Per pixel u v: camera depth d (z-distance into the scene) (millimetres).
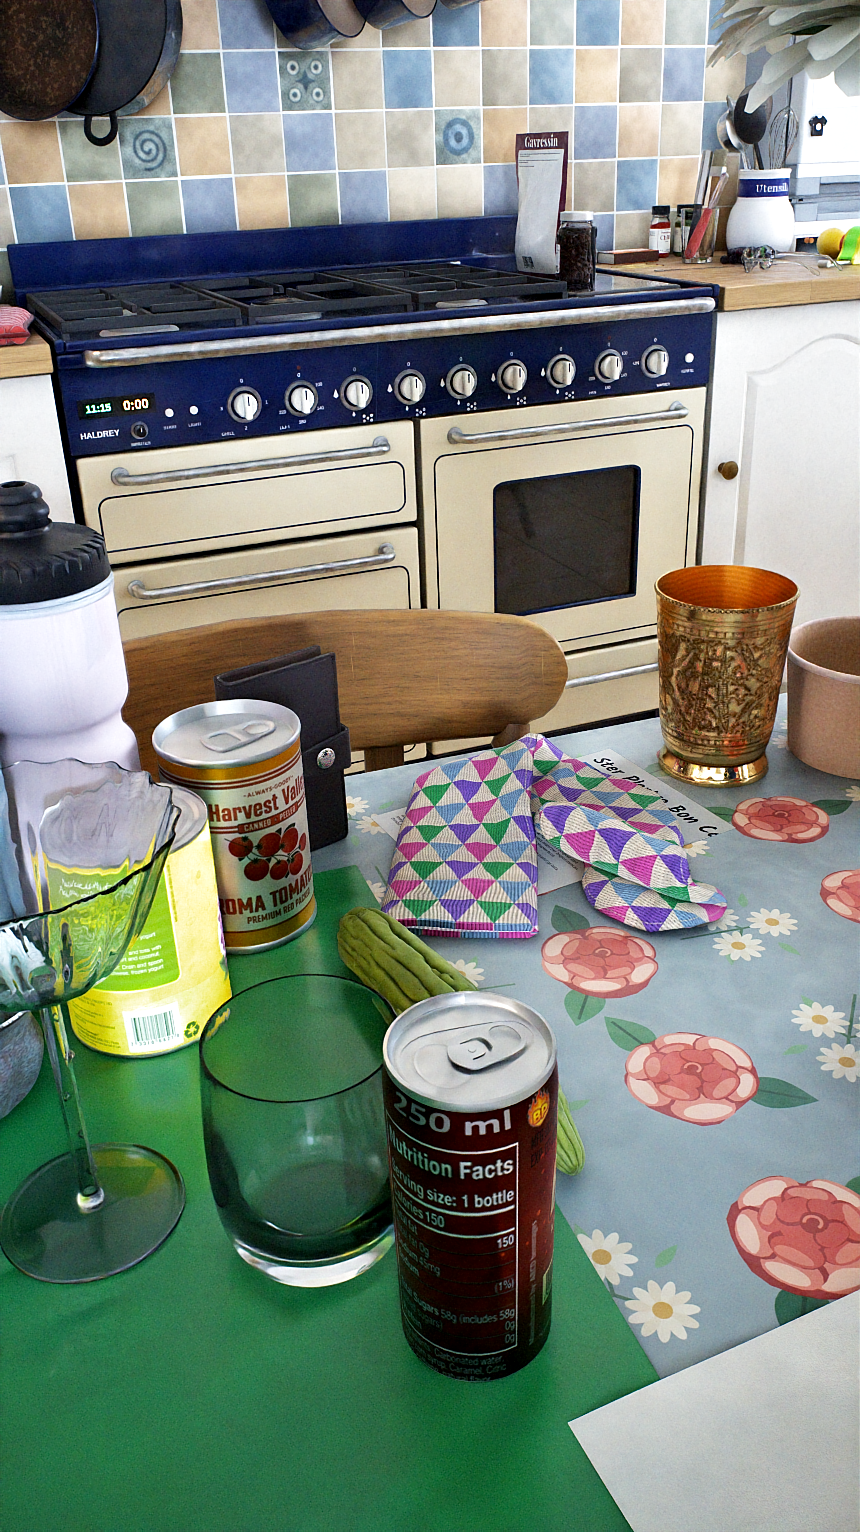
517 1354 400
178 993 547
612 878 656
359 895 670
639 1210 467
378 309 2074
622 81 2494
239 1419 394
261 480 1922
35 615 539
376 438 1963
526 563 2683
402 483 2013
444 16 2317
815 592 2440
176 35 1954
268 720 624
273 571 1946
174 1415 396
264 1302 434
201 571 1945
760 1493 365
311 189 2353
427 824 722
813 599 2446
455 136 2414
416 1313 399
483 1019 387
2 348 1689
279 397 1880
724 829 722
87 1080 543
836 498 2365
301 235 2350
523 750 751
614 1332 419
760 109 2362
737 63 2569
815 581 2429
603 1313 425
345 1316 428
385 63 2311
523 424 2052
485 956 617
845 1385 397
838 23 258
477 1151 354
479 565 2128
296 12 2026
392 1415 394
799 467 2303
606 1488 370
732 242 2508
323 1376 407
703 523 2275
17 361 1702
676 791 766
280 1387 404
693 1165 487
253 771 582
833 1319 420
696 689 741
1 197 2163
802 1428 384
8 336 1686
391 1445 385
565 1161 474
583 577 2584
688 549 2280
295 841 616
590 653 2293
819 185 2685
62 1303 437
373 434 1960
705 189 2447
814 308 2175
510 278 2107
